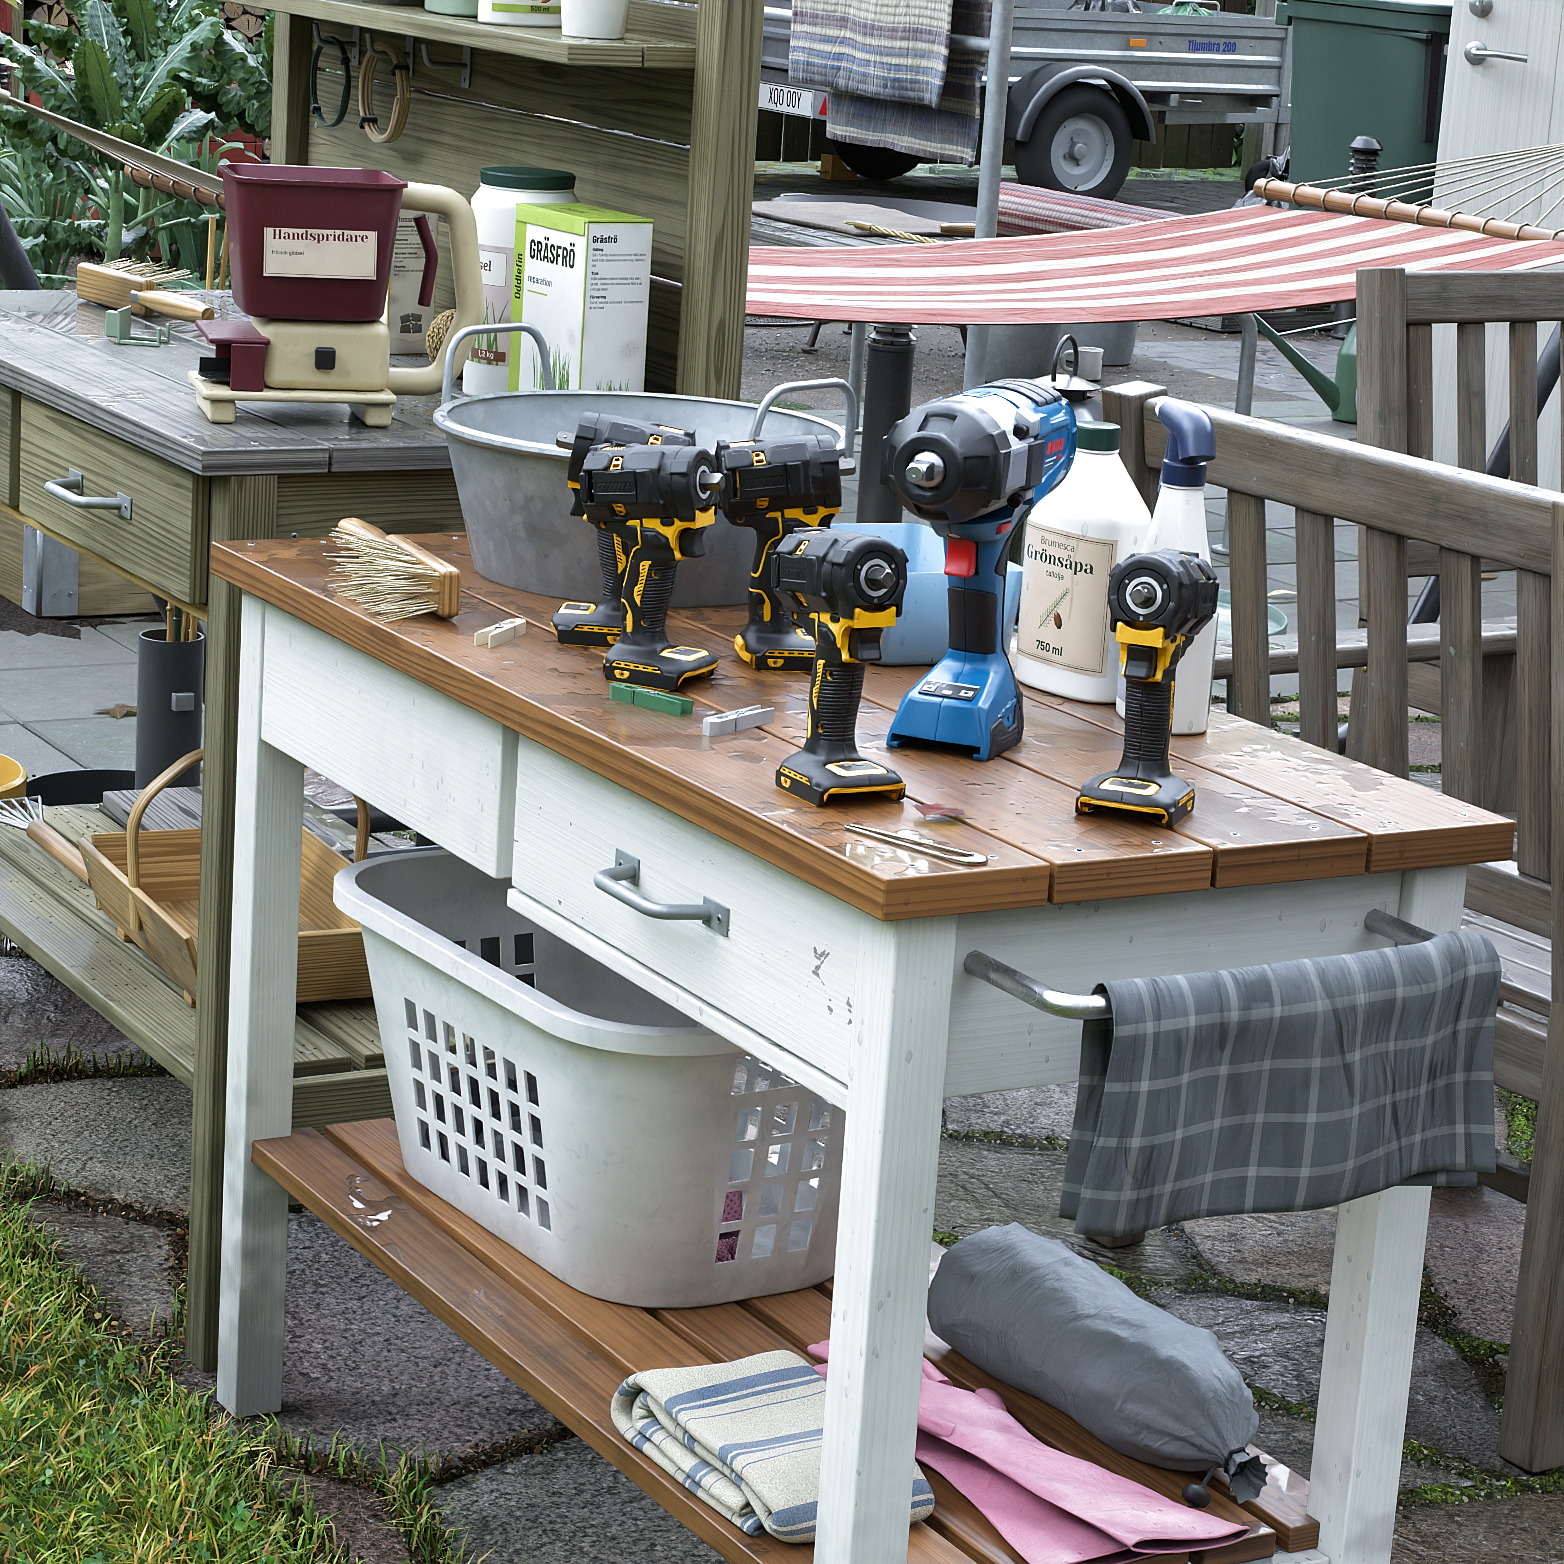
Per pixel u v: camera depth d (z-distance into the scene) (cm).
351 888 322.0
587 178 373.0
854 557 246.1
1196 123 1570.2
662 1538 321.9
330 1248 381.9
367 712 304.9
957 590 266.6
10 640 642.8
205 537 335.4
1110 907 246.2
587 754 266.6
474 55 392.8
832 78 790.8
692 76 353.6
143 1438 330.1
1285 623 446.8
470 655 287.3
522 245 356.4
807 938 247.0
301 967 362.8
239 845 329.7
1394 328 503.0
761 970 252.5
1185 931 249.8
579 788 273.8
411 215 389.6
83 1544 311.7
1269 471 356.6
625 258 349.5
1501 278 513.9
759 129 1618.7
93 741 578.5
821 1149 319.5
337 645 309.2
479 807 288.1
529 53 347.8
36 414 367.3
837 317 499.9
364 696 305.3
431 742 294.8
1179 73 1534.7
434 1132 320.1
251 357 340.2
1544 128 858.1
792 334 1106.2
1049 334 1029.1
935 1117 241.7
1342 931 256.6
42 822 411.7
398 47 402.7
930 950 238.3
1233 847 246.3
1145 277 563.3
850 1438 245.7
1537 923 340.6
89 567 661.8
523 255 356.3
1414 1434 354.4
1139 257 581.9
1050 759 266.7
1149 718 251.1
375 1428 340.5
